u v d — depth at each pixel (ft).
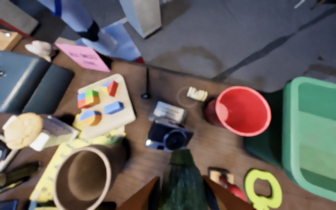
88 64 0.935
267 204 0.615
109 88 0.797
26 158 0.798
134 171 0.729
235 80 3.419
